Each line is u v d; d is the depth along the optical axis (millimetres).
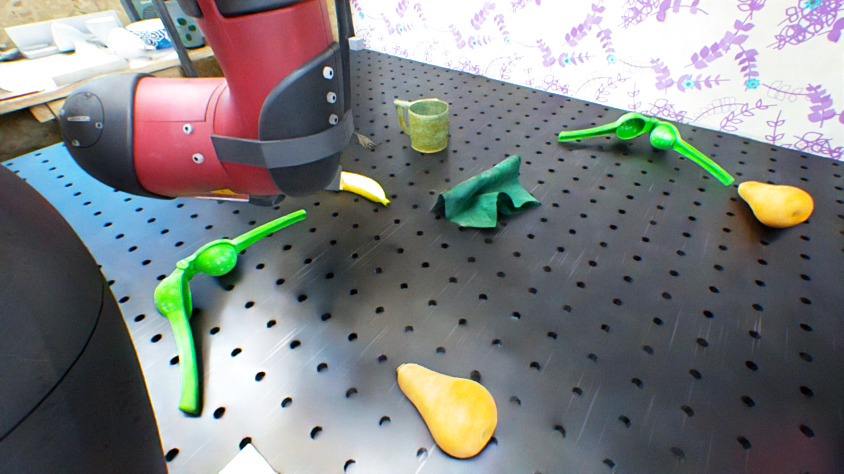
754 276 510
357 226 613
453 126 865
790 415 374
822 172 697
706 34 746
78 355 82
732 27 716
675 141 728
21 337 73
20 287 76
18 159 784
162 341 450
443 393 338
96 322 91
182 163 238
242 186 248
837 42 645
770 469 339
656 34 794
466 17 1039
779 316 461
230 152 222
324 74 207
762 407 380
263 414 383
